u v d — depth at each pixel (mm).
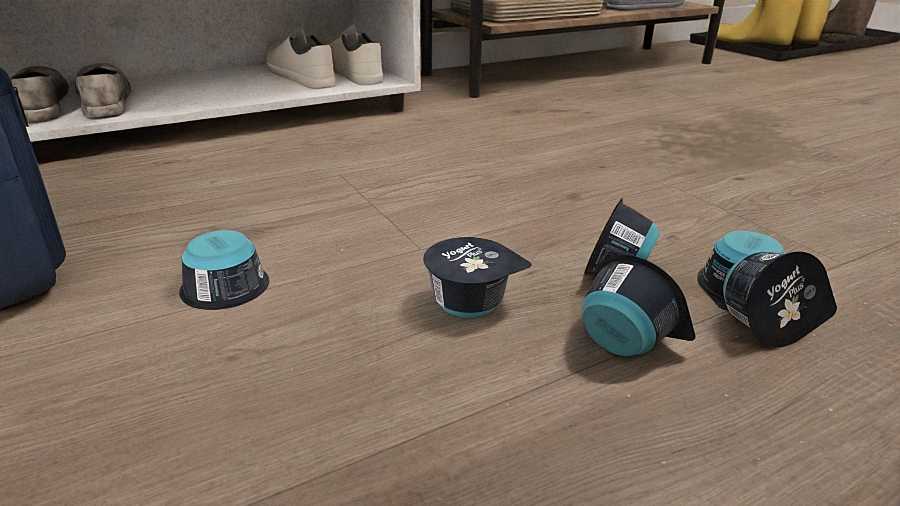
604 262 666
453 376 625
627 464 529
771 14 1983
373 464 525
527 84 1659
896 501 499
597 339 655
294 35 1403
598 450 542
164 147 1197
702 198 1018
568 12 1581
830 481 516
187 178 1064
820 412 587
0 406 580
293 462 526
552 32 1601
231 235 755
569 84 1665
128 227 901
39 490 498
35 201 711
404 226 916
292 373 626
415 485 507
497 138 1269
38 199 713
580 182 1071
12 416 569
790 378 629
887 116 1442
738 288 668
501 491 503
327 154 1175
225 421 567
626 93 1591
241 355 650
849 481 516
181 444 542
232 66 1501
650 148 1228
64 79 1308
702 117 1416
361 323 702
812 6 1987
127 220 921
